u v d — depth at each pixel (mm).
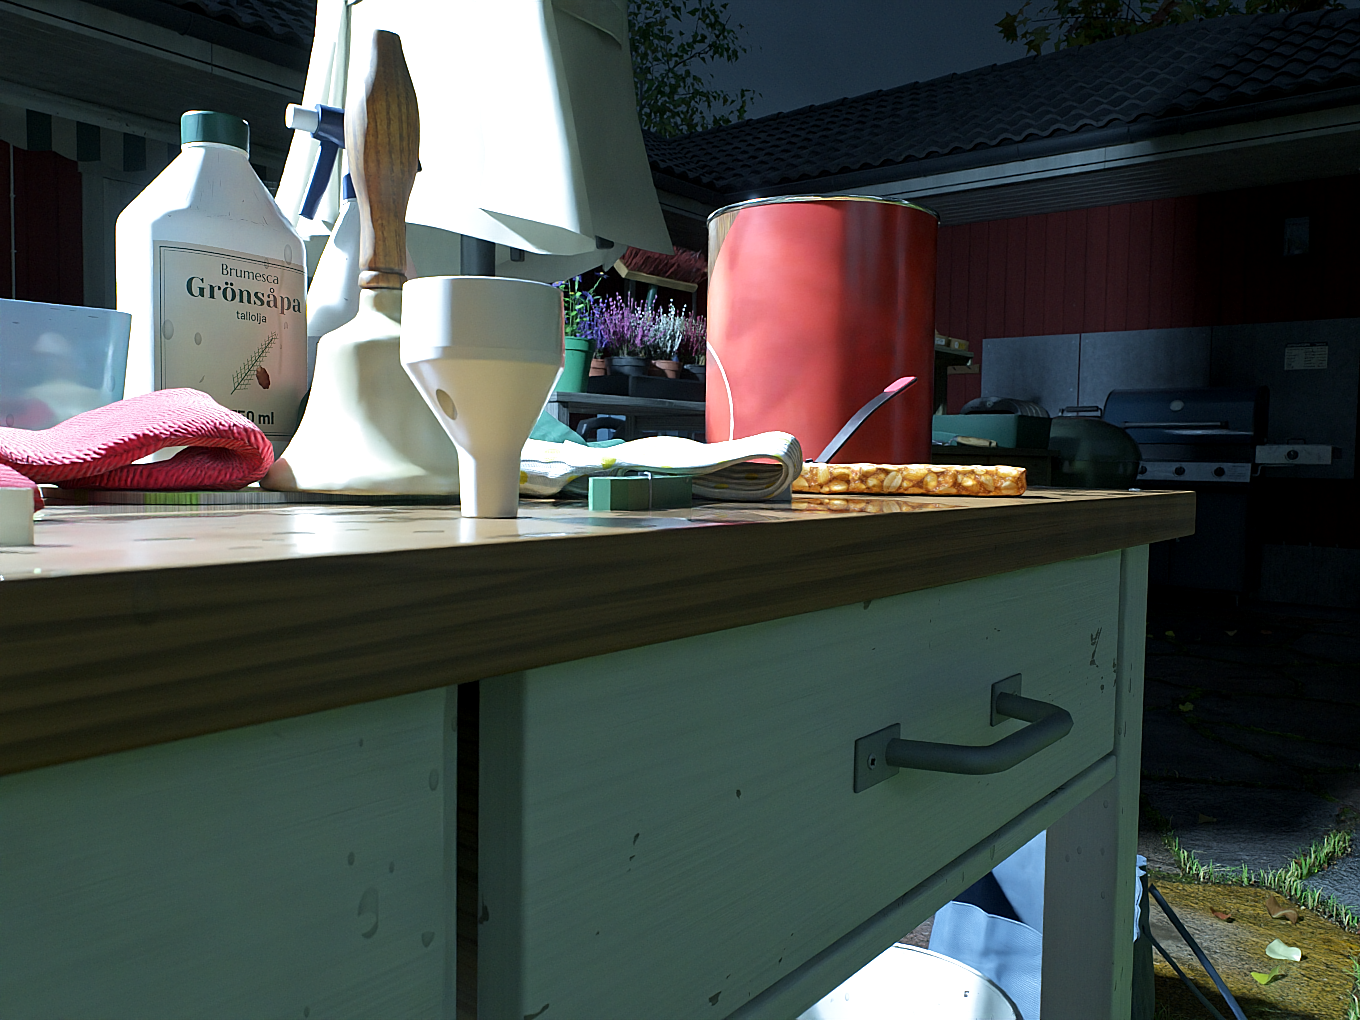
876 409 610
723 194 7435
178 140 5243
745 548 281
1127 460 4338
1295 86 5186
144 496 327
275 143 5644
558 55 1264
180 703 163
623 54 1448
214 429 340
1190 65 6597
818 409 653
